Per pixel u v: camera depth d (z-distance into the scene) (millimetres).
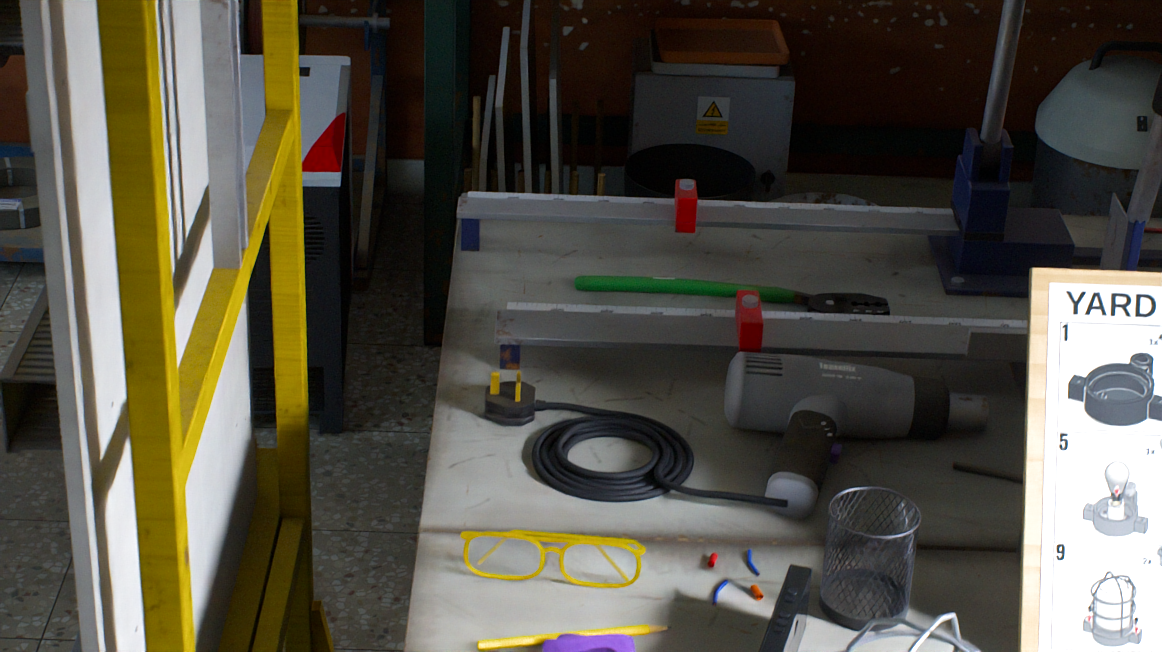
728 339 2055
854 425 1958
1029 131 4293
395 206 4307
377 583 3148
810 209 2315
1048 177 3962
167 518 1410
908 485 1918
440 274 3725
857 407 1950
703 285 2222
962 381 2091
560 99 4003
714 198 3692
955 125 4287
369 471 3420
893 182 4340
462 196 2428
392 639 3028
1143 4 4161
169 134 1650
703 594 1756
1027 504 1678
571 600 1742
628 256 2308
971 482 1926
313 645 2278
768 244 2348
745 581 1775
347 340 3802
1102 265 1926
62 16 1282
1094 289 1683
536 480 1901
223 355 1599
